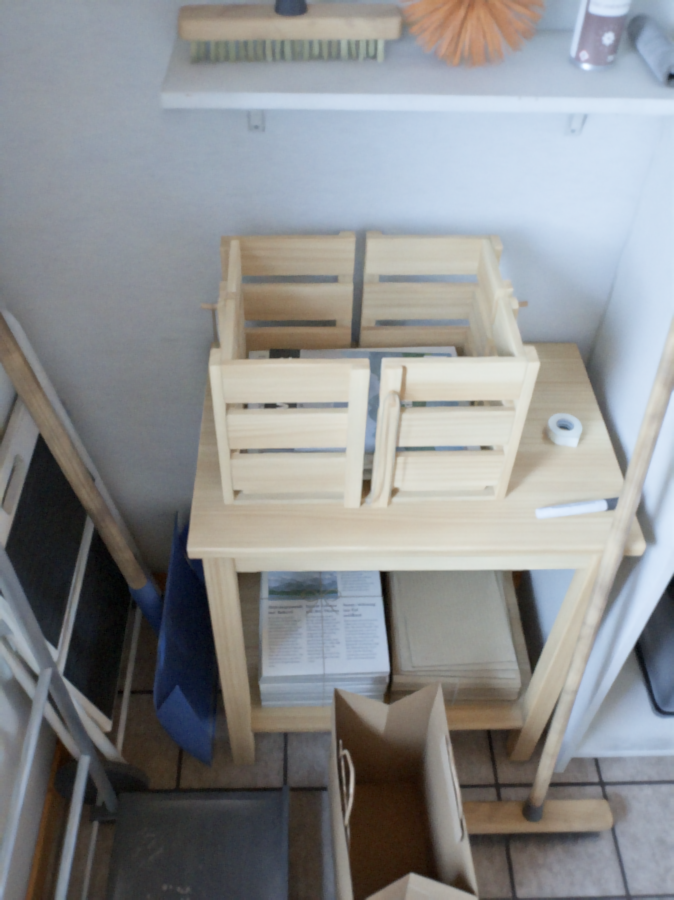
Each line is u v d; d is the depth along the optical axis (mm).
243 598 1724
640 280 1216
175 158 1163
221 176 1184
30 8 1015
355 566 1180
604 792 1616
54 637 1288
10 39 1041
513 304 1066
